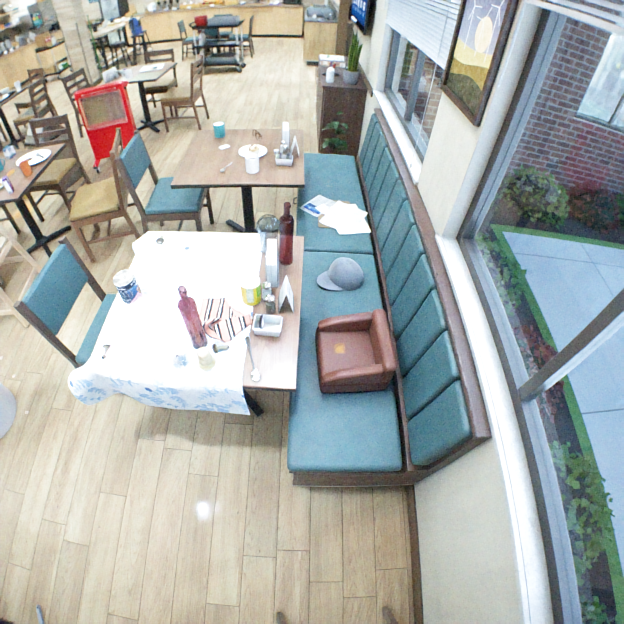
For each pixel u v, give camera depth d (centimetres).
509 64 82.8
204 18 479.2
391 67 238.4
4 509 141.5
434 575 116.1
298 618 125.0
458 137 119.9
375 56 252.3
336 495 160.6
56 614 114.8
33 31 631.6
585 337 67.8
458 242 138.8
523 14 70.1
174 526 148.1
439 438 110.4
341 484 150.1
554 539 67.3
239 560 140.4
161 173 332.4
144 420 180.5
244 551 143.0
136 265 147.1
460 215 131.9
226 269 146.7
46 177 253.0
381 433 134.8
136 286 131.4
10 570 123.2
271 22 752.5
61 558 131.7
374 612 126.2
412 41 158.0
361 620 124.2
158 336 125.3
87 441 170.4
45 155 219.4
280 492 161.0
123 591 126.6
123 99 294.0
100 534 141.8
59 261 140.1
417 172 173.5
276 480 164.7
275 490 161.6
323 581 135.4
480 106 97.1
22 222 288.0
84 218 223.2
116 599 123.9
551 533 68.3
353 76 285.4
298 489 162.2
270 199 303.6
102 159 357.1
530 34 74.2
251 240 157.7
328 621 124.2
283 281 143.5
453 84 117.2
